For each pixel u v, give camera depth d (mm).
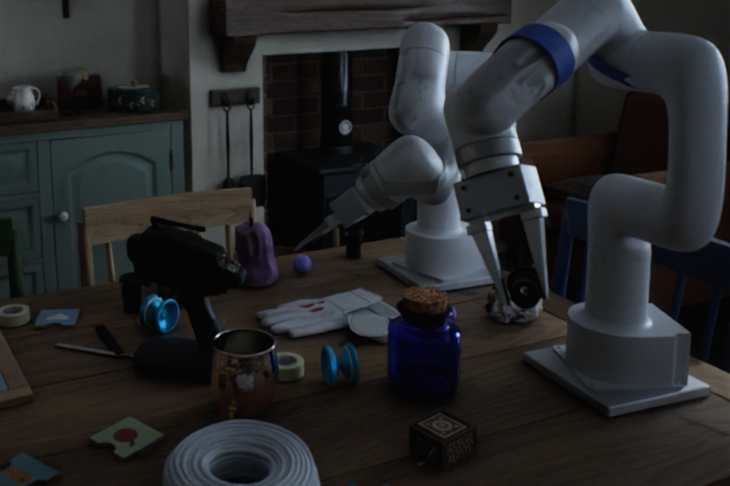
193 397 1137
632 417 1064
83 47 3138
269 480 857
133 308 1427
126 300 1428
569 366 1164
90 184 2746
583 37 1017
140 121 2765
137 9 3198
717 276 1357
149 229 1205
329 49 3144
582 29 1017
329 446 1011
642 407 1077
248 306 1450
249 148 3071
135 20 3201
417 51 1292
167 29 3146
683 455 978
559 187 3225
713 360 2805
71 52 3123
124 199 2798
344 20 2978
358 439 1025
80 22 3121
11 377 1179
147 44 3232
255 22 2845
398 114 1248
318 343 1298
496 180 971
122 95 2815
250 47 2899
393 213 3362
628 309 1111
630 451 989
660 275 2868
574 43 972
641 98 3356
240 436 940
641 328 1114
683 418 1060
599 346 1113
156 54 3251
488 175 979
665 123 3219
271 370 1058
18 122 2658
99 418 1087
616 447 998
